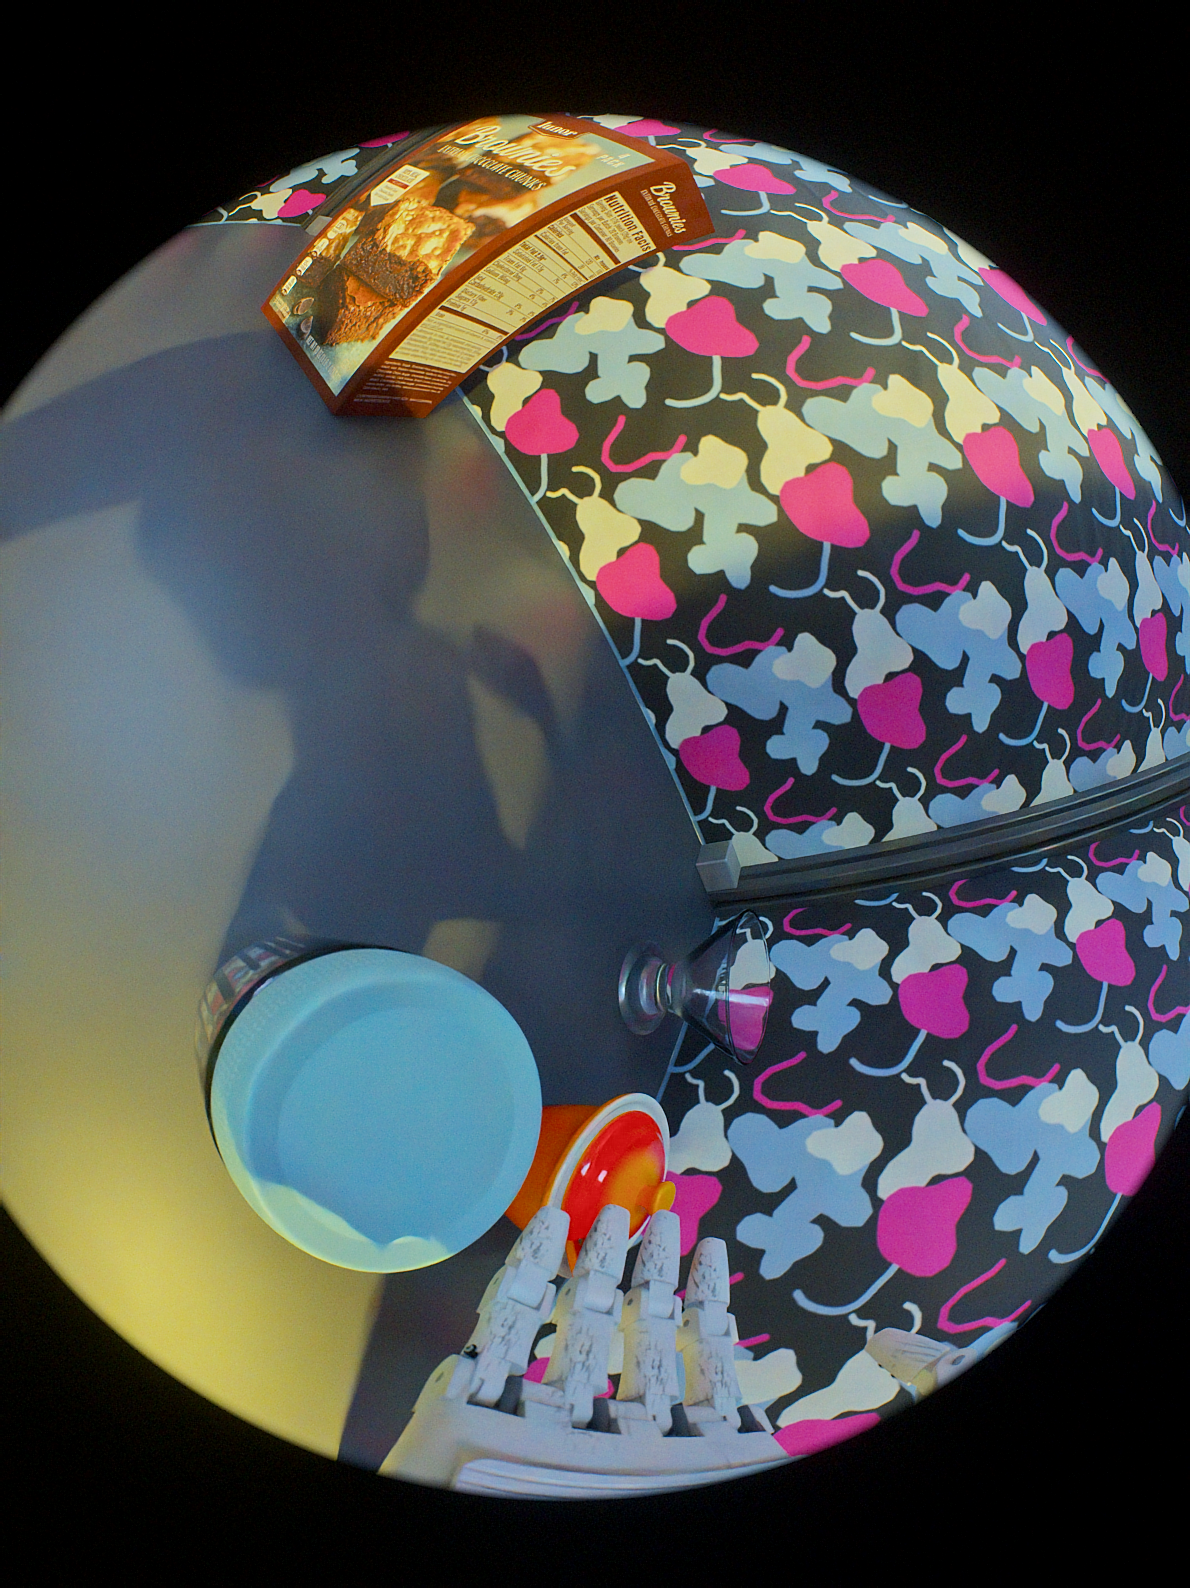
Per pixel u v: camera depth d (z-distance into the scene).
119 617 0.090
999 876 0.259
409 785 0.195
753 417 0.214
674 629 0.351
